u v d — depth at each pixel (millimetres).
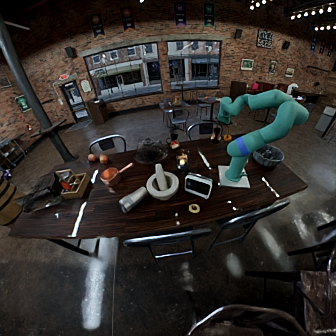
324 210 1212
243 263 1036
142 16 3453
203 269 1064
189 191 786
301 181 712
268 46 4359
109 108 5749
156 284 997
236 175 768
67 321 683
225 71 5249
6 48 1075
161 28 3842
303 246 987
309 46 4192
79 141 3913
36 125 4700
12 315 584
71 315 732
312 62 4787
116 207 750
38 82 4146
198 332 346
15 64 1292
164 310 813
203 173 907
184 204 725
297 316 316
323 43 3940
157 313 796
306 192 1502
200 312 456
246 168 893
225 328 341
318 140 2569
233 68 5163
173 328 694
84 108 5593
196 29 3963
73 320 700
